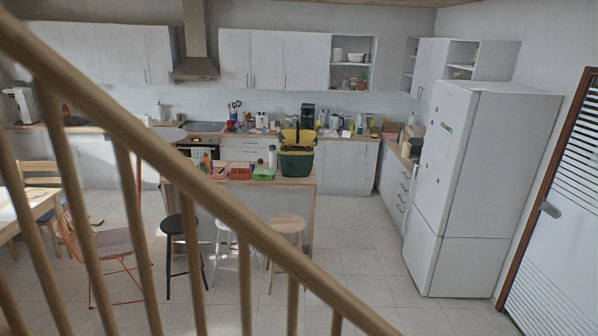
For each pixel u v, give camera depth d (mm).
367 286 2981
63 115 4607
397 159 3799
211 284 2924
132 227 614
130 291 2807
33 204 2656
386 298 2854
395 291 2937
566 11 2166
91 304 2659
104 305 695
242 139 4200
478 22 3210
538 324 2342
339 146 4263
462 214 2506
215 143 4188
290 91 4528
